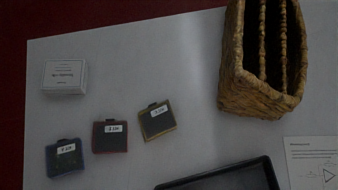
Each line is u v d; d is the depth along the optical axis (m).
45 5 1.954
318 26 1.011
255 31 0.830
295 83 0.837
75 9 1.941
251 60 0.817
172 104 0.911
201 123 0.889
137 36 0.998
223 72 0.835
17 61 1.804
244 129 0.882
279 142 0.867
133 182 0.828
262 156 0.808
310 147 0.859
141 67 0.957
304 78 0.808
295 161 0.845
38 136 0.876
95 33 1.003
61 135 0.876
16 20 1.912
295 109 0.904
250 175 0.831
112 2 1.961
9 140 1.629
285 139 0.868
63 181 0.829
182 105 0.909
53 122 0.891
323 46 0.983
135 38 0.996
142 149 0.861
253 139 0.871
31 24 1.900
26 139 0.872
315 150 0.856
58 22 1.905
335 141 0.866
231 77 0.723
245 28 0.939
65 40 0.994
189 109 0.905
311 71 0.950
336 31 1.004
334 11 1.033
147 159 0.850
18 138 1.633
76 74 0.893
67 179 0.831
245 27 0.939
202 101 0.914
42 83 0.883
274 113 0.816
